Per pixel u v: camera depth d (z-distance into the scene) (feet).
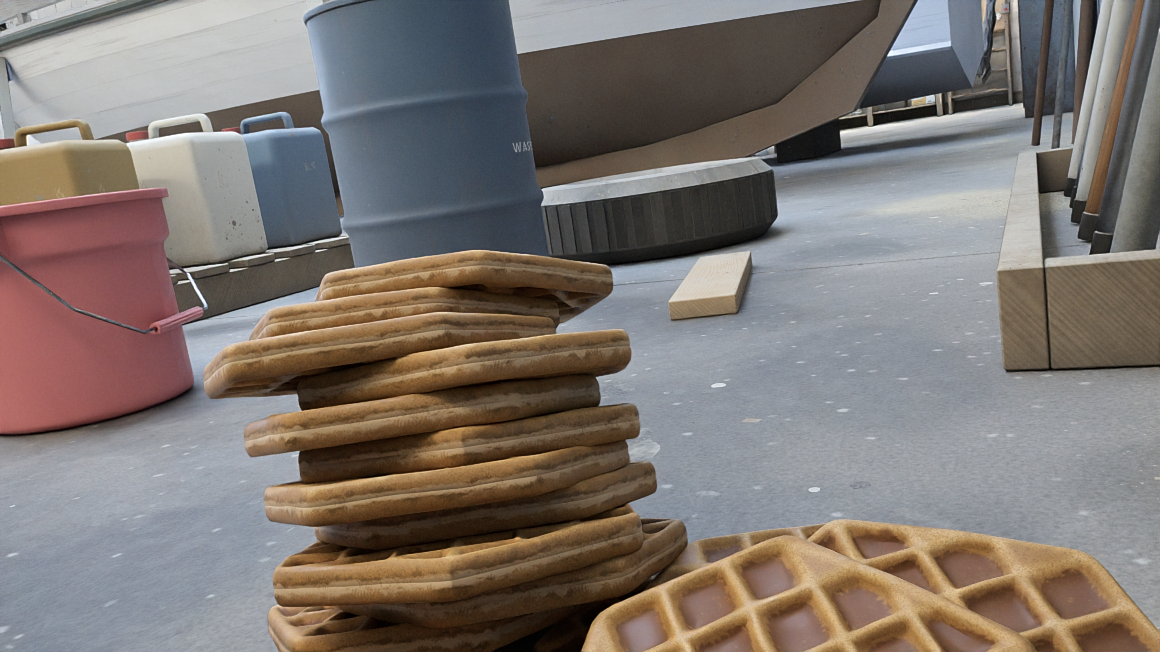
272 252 8.725
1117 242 3.323
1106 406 2.551
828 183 12.340
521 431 1.479
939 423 2.611
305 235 9.269
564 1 11.665
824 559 1.271
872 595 1.227
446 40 5.445
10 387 4.214
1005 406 2.669
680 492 2.390
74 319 4.209
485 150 5.625
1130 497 1.992
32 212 4.037
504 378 1.442
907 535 1.369
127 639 2.044
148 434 3.938
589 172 14.349
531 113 13.079
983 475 2.214
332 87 5.634
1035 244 3.257
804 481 2.339
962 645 1.134
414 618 1.458
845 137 33.170
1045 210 6.570
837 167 15.653
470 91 5.522
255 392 1.758
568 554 1.414
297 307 1.644
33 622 2.214
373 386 1.480
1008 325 2.946
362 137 5.574
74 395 4.241
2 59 14.454
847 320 4.070
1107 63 5.453
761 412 2.952
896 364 3.266
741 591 1.270
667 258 7.137
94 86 13.899
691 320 4.595
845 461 2.432
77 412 4.253
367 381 1.486
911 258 5.427
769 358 3.617
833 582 1.246
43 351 4.183
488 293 1.722
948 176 10.554
